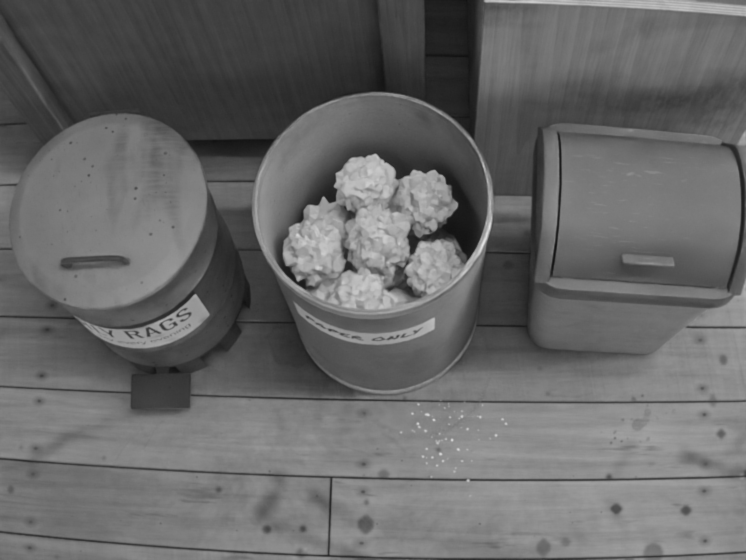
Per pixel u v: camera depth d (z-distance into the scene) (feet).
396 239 5.046
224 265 5.468
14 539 5.911
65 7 4.838
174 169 4.898
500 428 5.936
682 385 5.931
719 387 5.908
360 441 5.971
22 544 5.898
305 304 4.727
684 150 4.593
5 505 5.981
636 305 4.928
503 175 6.092
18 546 5.896
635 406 5.915
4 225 6.571
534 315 5.538
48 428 6.118
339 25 4.993
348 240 5.165
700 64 4.706
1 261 6.492
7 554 5.883
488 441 5.917
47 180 4.924
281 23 4.989
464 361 6.076
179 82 5.587
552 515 5.753
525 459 5.868
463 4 6.847
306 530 5.828
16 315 6.367
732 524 5.643
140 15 4.924
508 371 6.038
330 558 5.768
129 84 5.612
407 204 5.164
